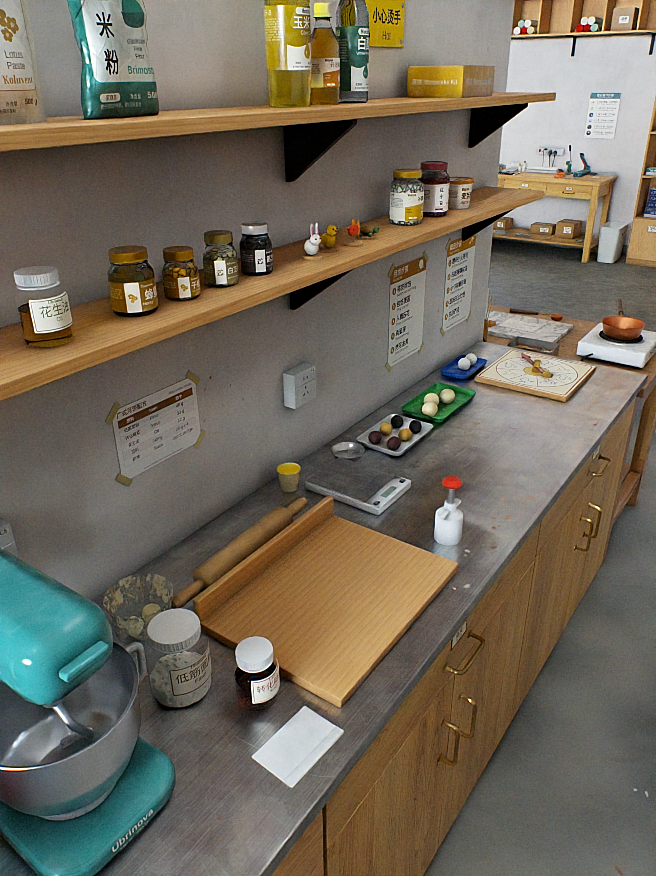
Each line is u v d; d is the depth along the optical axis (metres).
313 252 1.410
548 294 6.217
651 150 6.803
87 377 1.201
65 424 1.188
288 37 1.212
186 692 1.089
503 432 1.952
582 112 7.230
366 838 1.237
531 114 7.522
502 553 1.460
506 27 2.153
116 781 0.906
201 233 1.332
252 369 1.563
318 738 1.054
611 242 7.108
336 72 1.333
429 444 1.892
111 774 0.870
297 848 1.000
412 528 1.543
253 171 1.405
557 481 1.716
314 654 1.183
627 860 1.747
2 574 0.866
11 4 0.841
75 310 1.118
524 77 7.423
